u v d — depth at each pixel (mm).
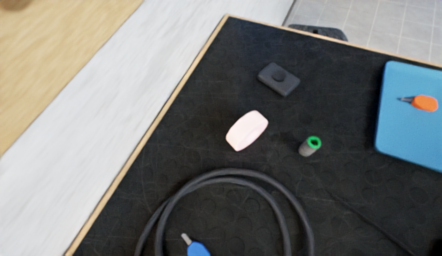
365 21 1647
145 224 312
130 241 304
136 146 389
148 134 381
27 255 258
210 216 308
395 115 346
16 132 182
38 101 188
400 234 277
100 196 347
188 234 301
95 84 251
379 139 331
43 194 245
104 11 213
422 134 328
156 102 393
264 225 296
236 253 285
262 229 294
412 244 271
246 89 400
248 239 291
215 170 323
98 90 259
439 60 1427
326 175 318
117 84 284
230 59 437
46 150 226
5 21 147
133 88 317
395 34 1561
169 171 344
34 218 246
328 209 298
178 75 430
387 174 310
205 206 315
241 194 318
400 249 270
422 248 268
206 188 326
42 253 279
